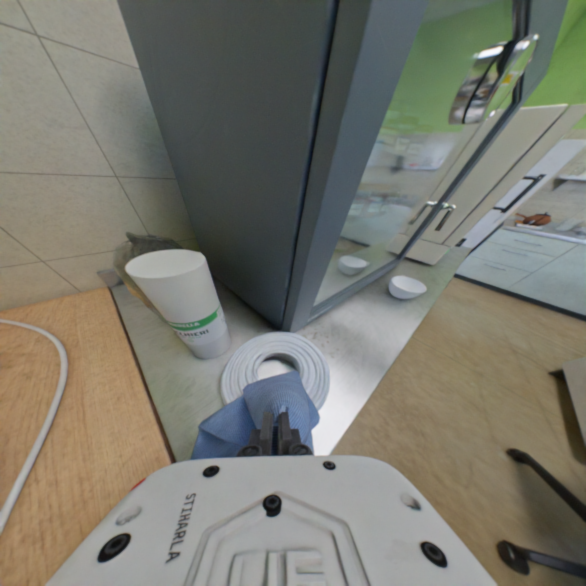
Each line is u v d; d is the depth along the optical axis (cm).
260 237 25.4
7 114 25.5
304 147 14.3
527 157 48.1
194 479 6.0
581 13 136.7
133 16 21.2
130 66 29.2
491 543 61.5
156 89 25.5
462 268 220.7
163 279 16.5
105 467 20.5
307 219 18.0
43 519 17.3
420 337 139.9
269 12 11.5
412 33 11.0
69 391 26.4
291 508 5.1
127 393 26.9
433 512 5.2
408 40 11.1
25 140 27.6
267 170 18.3
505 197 171.1
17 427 22.6
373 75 11.1
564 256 163.9
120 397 26.4
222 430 19.8
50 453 21.0
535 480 76.0
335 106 11.7
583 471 80.0
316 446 23.7
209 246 43.5
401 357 122.5
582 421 88.7
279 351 30.3
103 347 32.8
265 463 6.8
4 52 22.9
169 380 29.0
